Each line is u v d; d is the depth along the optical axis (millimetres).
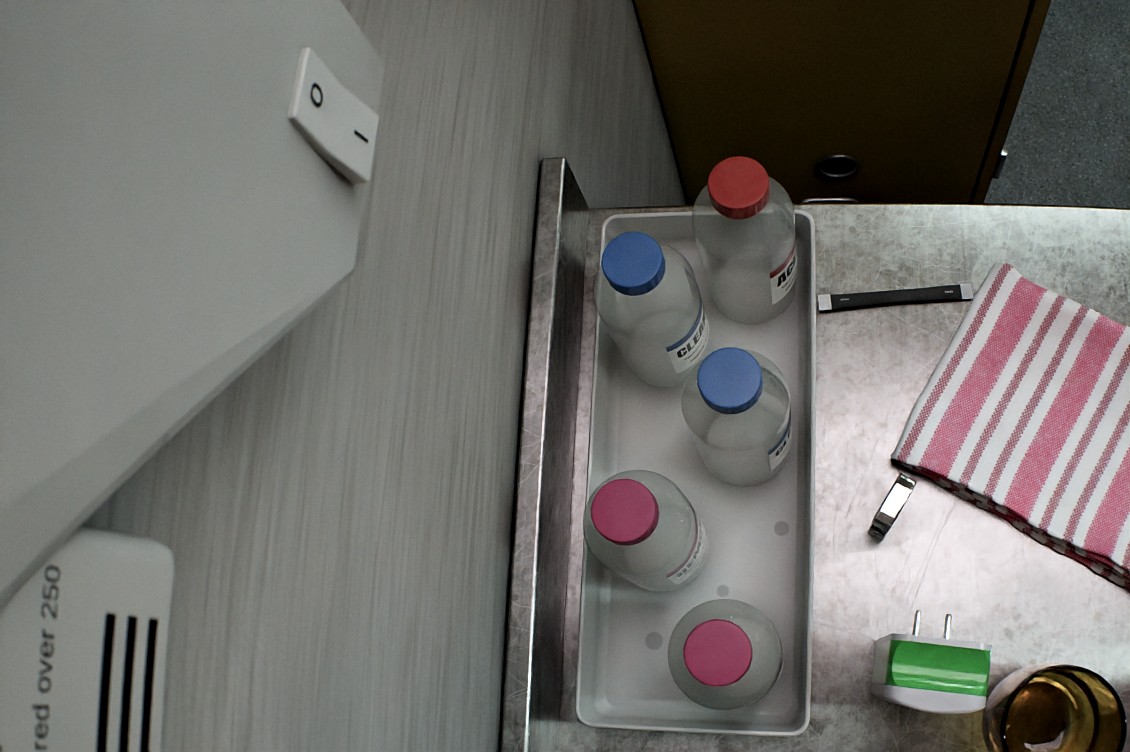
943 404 652
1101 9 1637
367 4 388
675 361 642
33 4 157
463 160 517
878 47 1061
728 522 671
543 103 673
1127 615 617
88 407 188
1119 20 1627
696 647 505
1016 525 637
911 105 1176
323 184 293
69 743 185
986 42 1027
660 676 660
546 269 646
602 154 875
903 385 672
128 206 197
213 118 228
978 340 648
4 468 163
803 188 1423
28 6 156
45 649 179
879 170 1351
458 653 526
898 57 1077
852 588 653
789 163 1351
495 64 563
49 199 170
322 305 368
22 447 168
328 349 374
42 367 173
